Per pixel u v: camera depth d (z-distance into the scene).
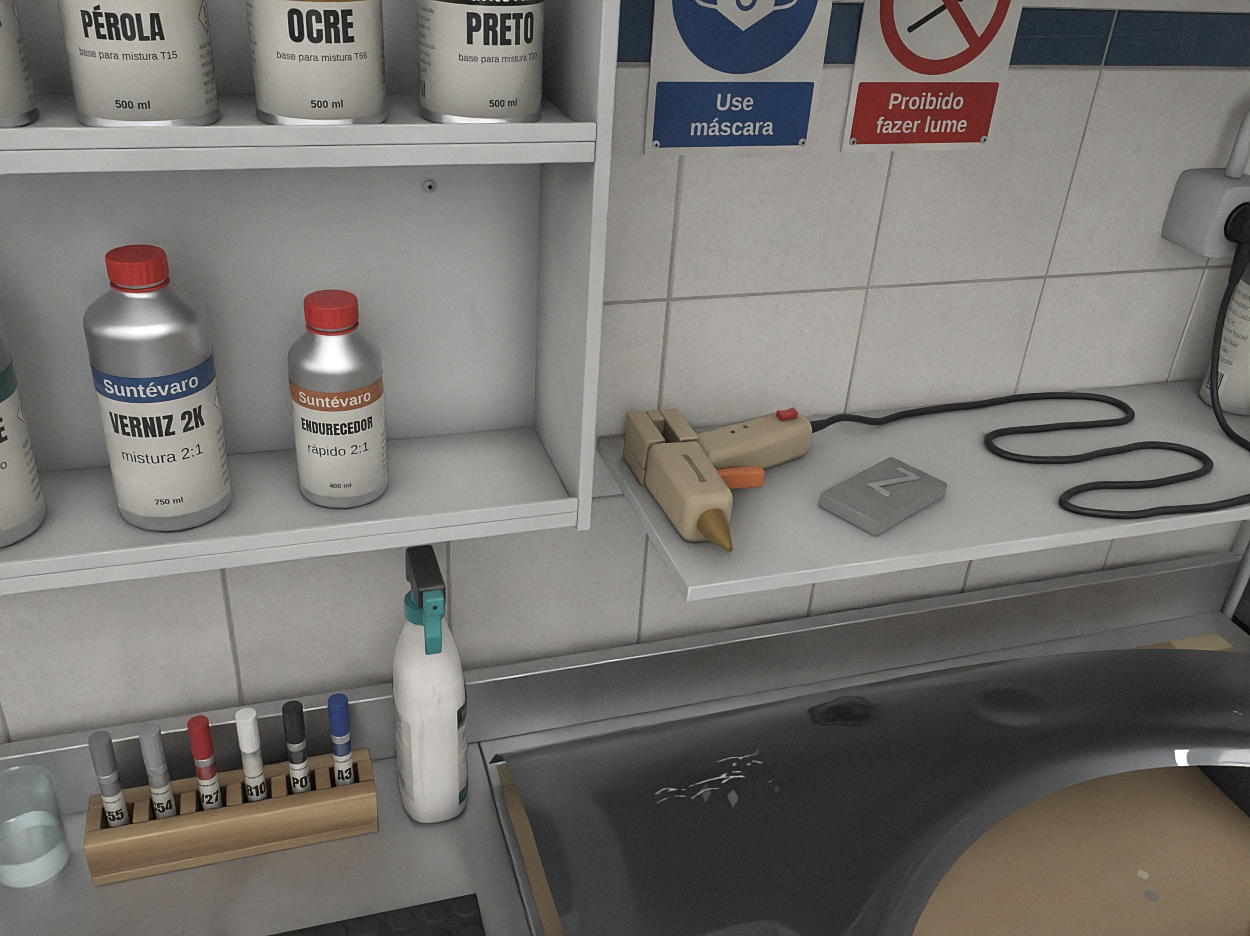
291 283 0.862
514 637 1.118
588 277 0.779
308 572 1.005
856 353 1.076
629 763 0.962
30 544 0.791
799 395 1.077
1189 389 1.205
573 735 1.137
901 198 1.002
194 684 1.028
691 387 1.034
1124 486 1.000
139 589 0.961
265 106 0.707
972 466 1.023
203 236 0.825
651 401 1.028
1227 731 1.014
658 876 0.853
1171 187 1.091
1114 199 1.077
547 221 0.874
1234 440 1.099
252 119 0.723
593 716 1.151
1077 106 1.011
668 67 0.870
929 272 1.052
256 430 0.914
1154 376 1.214
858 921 0.812
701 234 0.958
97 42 0.647
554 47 0.803
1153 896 1.007
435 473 0.912
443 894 0.960
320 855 0.987
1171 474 1.034
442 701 0.959
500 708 1.106
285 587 1.006
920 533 0.917
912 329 1.080
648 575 1.132
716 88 0.891
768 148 0.931
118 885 0.946
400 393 0.938
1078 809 1.093
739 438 0.956
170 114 0.675
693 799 0.922
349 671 1.076
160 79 0.663
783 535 0.901
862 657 1.235
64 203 0.784
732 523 0.912
